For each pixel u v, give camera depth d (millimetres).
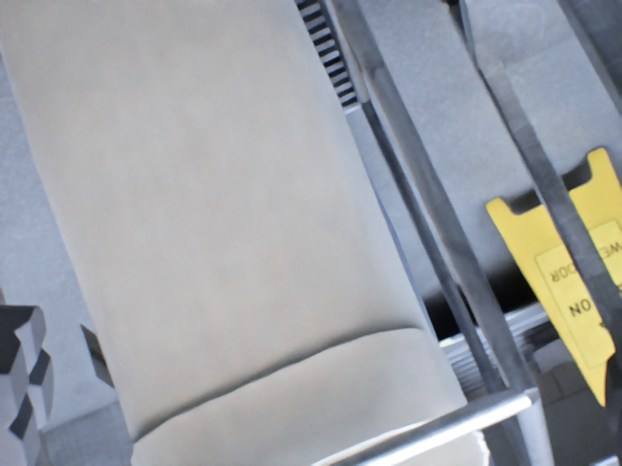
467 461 1301
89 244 1153
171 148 1153
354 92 1965
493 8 1802
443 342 3095
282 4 1238
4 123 1912
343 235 1114
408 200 1929
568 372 3499
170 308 1106
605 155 2805
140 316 1112
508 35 1885
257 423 1044
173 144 1155
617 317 161
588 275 1783
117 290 1129
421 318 1175
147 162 1156
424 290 3217
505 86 1919
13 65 1257
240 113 1154
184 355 1088
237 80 1170
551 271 2810
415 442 972
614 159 2909
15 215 2161
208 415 1054
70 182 1178
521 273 3372
